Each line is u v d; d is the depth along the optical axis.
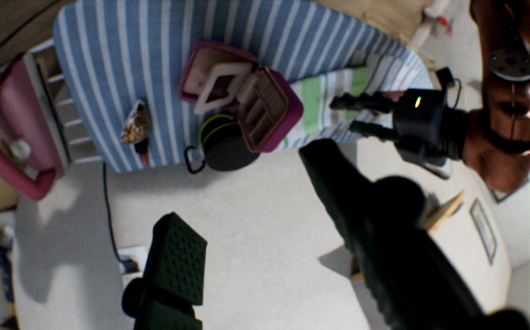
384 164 0.723
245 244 0.421
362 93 0.265
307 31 0.273
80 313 0.203
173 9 0.177
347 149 0.701
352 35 0.299
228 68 0.235
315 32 0.278
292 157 0.602
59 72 0.596
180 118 0.337
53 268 0.221
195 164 0.498
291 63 0.323
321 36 0.288
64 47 0.128
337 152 0.061
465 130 0.137
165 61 0.235
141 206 0.393
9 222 0.224
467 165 0.153
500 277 0.567
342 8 0.988
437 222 0.420
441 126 0.165
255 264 0.401
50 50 0.463
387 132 0.299
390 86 0.466
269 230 0.455
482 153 0.121
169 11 0.177
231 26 0.230
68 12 0.097
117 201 0.377
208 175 0.491
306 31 0.273
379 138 0.310
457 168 1.004
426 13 1.014
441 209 0.579
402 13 1.065
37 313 0.133
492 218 0.874
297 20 0.251
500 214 0.838
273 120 0.261
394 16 1.088
